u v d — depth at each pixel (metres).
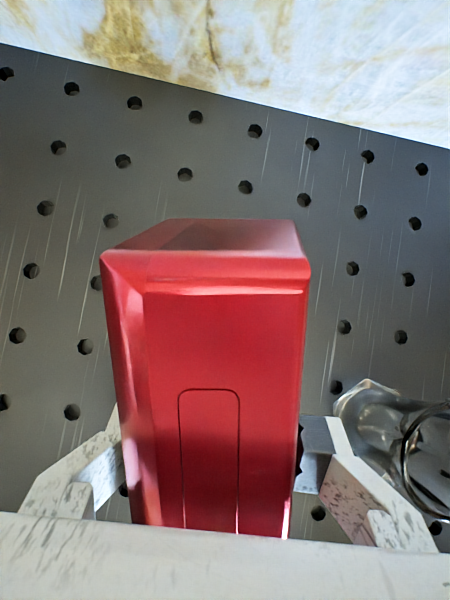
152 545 0.070
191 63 0.286
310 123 0.324
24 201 0.292
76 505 0.083
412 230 0.327
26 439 0.279
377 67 0.259
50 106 0.299
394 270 0.323
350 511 0.102
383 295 0.320
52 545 0.068
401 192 0.329
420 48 0.238
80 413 0.296
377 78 0.269
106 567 0.066
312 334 0.310
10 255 0.287
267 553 0.071
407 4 0.211
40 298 0.288
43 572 0.064
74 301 0.290
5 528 0.070
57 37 0.282
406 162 0.331
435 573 0.071
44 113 0.298
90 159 0.300
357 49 0.247
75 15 0.259
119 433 0.104
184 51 0.275
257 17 0.235
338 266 0.317
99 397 0.287
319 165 0.322
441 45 0.233
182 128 0.310
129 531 0.072
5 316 0.284
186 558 0.068
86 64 0.305
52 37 0.283
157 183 0.305
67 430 0.283
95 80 0.305
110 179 0.300
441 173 0.334
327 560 0.071
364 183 0.325
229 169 0.312
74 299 0.290
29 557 0.066
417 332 0.321
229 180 0.312
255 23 0.240
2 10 0.265
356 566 0.070
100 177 0.300
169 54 0.280
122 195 0.301
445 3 0.206
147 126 0.307
